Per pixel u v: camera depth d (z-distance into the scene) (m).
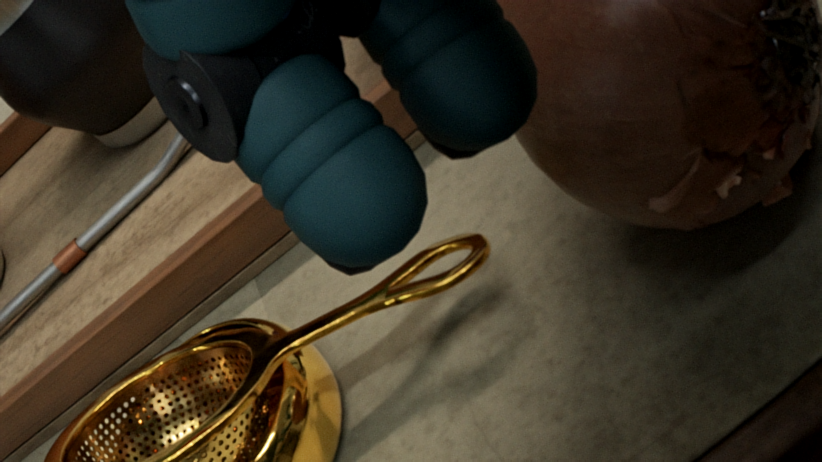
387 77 0.105
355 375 0.280
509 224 0.261
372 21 0.101
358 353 0.283
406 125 0.299
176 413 0.307
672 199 0.181
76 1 0.387
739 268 0.199
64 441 0.296
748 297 0.195
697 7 0.161
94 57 0.393
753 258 0.197
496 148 0.278
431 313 0.269
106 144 0.447
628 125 0.175
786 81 0.162
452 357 0.256
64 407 0.375
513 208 0.262
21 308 0.433
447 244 0.255
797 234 0.190
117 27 0.391
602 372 0.218
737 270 0.200
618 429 0.208
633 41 0.167
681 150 0.173
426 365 0.262
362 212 0.098
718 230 0.208
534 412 0.228
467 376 0.249
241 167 0.107
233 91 0.100
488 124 0.099
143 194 0.406
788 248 0.191
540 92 0.188
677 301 0.210
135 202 0.408
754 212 0.202
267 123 0.100
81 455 0.297
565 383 0.225
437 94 0.099
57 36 0.390
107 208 0.429
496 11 0.098
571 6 0.175
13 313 0.434
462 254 0.270
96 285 0.404
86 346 0.356
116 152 0.448
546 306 0.239
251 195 0.320
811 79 0.164
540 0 0.181
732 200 0.181
